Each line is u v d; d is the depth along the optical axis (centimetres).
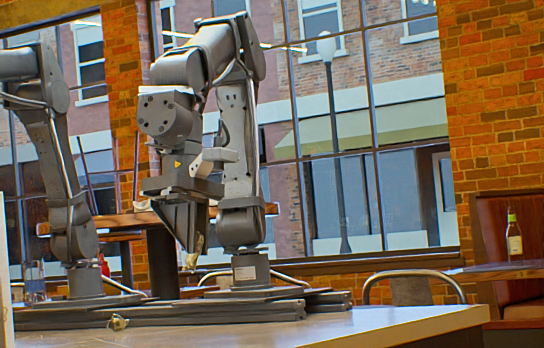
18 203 1080.7
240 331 167.7
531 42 770.2
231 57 192.5
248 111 191.8
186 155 166.9
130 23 976.6
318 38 884.7
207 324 187.6
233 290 190.4
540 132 767.4
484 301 660.6
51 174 209.4
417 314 169.3
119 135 985.5
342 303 188.2
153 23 981.3
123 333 184.6
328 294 189.2
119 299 208.7
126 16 979.1
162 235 322.7
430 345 164.0
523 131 774.3
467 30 797.0
